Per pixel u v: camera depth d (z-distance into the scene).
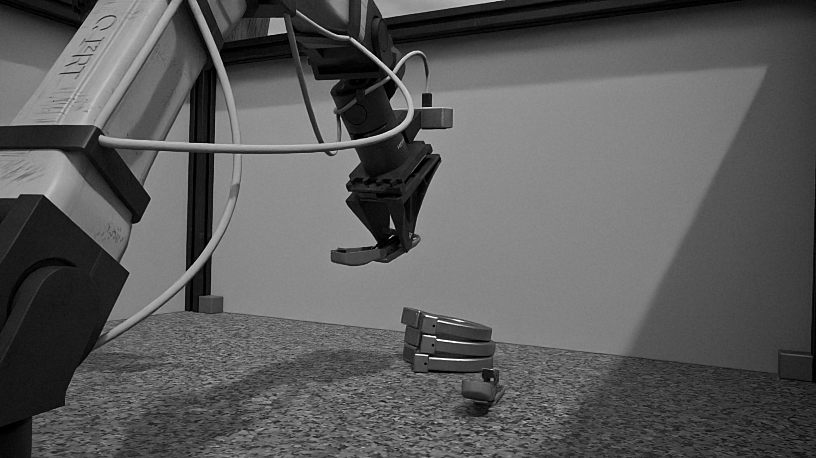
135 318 0.298
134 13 0.330
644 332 0.995
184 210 1.393
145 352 0.945
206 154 1.406
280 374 0.827
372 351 0.997
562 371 0.888
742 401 0.751
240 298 1.377
